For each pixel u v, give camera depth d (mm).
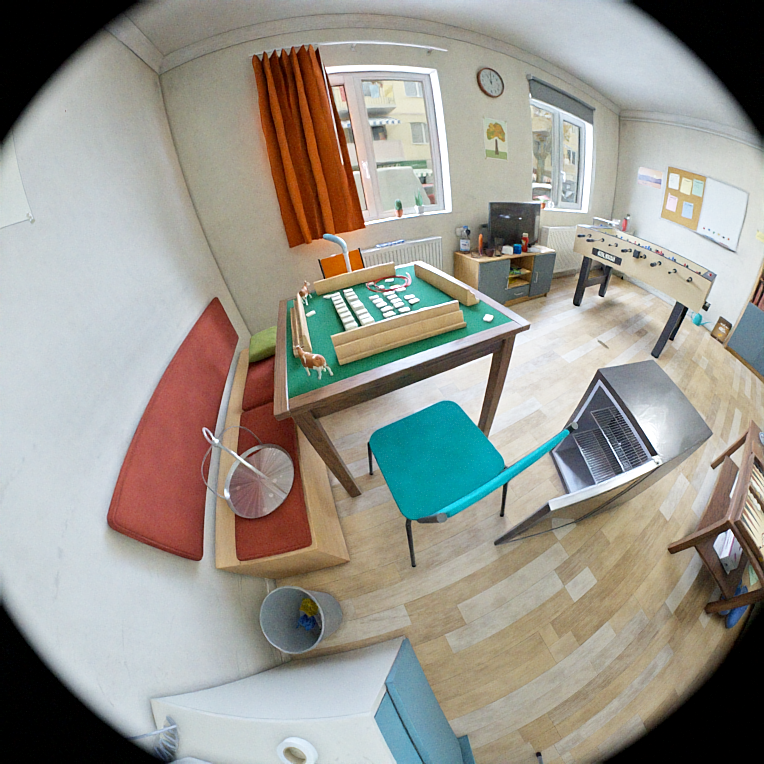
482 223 1976
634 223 2045
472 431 805
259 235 1468
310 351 778
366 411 1533
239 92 758
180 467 575
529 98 1172
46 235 180
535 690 315
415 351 701
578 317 1976
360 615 696
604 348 1595
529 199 1921
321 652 571
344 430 1444
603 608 470
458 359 769
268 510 665
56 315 252
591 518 784
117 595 192
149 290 678
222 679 251
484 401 1056
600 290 2222
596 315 1966
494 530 886
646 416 512
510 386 1493
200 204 1154
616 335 1690
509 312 790
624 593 471
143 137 498
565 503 433
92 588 146
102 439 354
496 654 487
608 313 1969
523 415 1309
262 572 678
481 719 277
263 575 718
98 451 330
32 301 174
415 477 716
